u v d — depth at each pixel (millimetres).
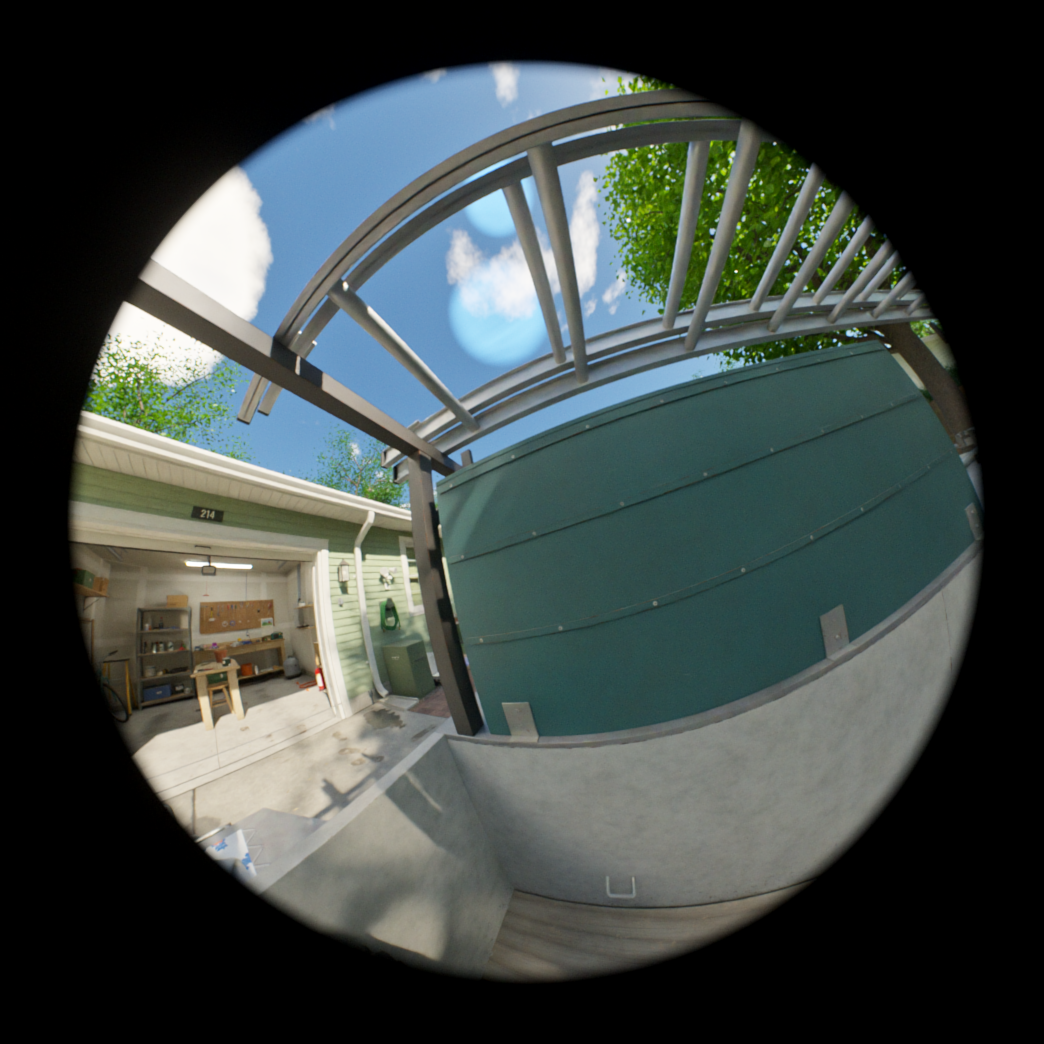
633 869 121
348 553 2400
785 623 168
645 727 206
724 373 245
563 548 295
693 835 117
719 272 178
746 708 155
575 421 322
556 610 282
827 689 111
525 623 293
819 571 158
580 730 234
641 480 273
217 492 1010
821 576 155
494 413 497
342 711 1512
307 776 650
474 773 254
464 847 167
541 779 220
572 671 258
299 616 3004
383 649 2280
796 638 156
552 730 247
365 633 2171
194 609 1642
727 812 113
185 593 1556
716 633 204
